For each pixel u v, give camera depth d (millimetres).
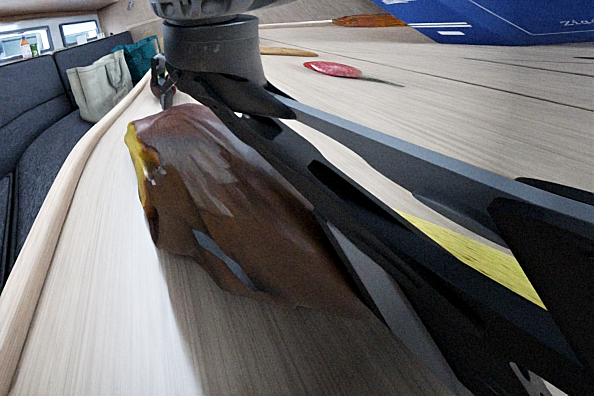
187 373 106
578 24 382
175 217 112
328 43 410
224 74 97
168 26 116
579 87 279
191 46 95
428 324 97
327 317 115
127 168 151
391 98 244
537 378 94
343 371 109
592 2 388
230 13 75
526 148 203
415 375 112
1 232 375
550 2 386
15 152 506
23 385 118
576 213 71
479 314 87
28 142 537
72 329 118
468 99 252
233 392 104
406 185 81
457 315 87
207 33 85
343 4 791
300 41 431
